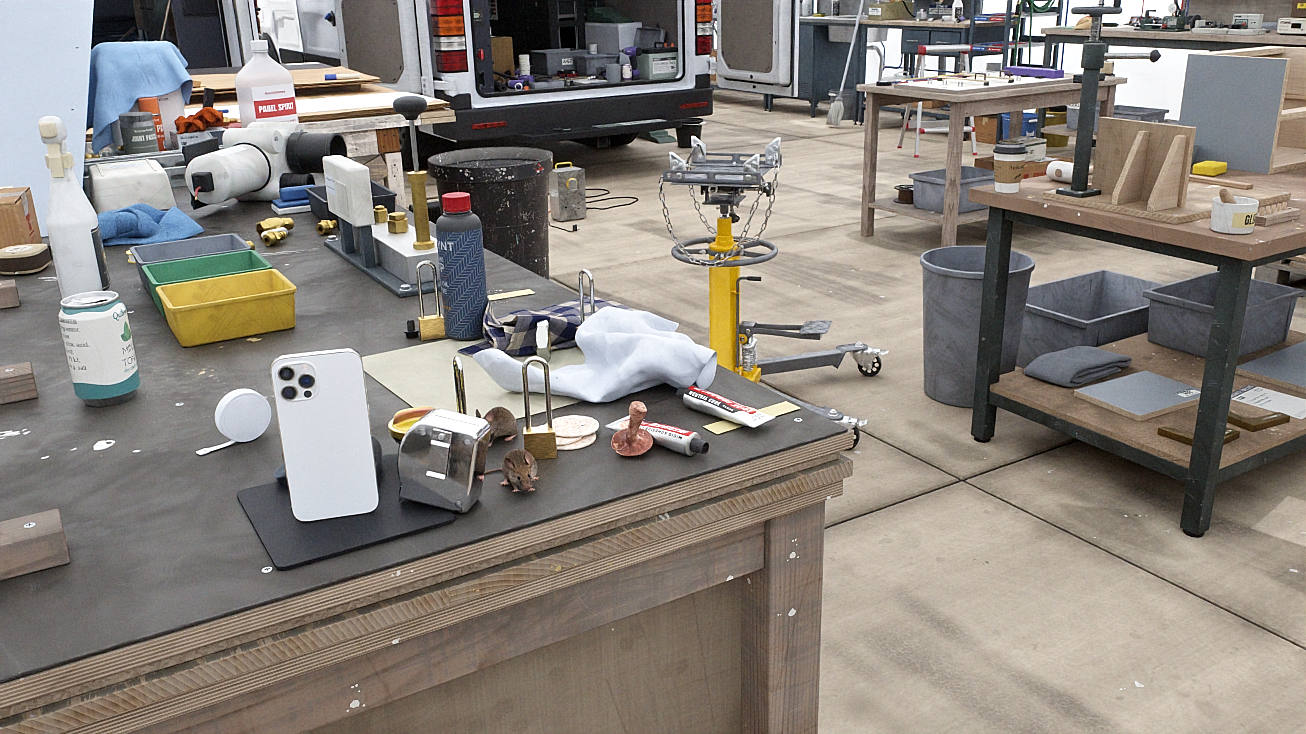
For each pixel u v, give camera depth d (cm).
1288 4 690.1
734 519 103.0
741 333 350.4
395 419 100.9
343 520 91.0
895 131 927.9
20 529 85.1
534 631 97.3
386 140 393.9
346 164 165.2
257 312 139.0
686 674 114.5
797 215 624.3
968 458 313.3
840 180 722.7
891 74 1055.7
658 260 535.1
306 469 89.3
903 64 1039.2
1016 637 229.9
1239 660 220.6
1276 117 304.8
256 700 84.9
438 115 399.9
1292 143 341.7
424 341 136.2
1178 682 214.4
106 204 214.0
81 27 252.1
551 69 816.8
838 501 290.1
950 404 350.5
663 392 117.9
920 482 299.6
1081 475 301.3
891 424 337.8
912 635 231.5
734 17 717.3
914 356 395.7
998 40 871.9
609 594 100.6
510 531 90.0
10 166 210.9
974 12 837.0
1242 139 314.3
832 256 534.5
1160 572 252.8
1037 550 263.6
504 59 768.8
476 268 132.8
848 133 923.4
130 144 266.7
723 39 732.6
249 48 653.0
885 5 920.3
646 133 913.5
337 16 706.8
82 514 94.0
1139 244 265.0
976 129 861.6
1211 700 208.9
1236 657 221.6
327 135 223.3
